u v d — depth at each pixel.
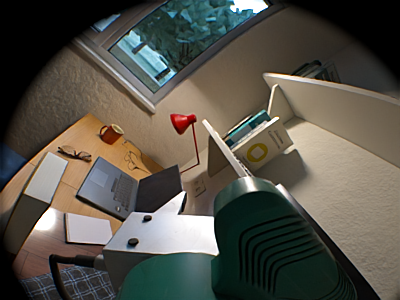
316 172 0.698
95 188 0.679
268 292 0.070
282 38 1.016
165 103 1.131
